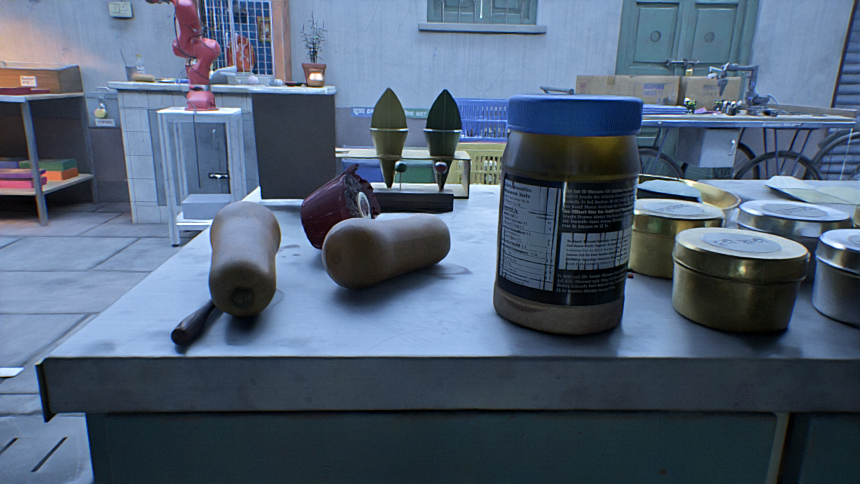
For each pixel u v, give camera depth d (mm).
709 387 402
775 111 3585
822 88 4605
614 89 3943
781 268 415
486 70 4464
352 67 4420
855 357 405
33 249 3442
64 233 3771
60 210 4340
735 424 411
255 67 4363
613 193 399
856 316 449
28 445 1705
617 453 414
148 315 442
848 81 4657
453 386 394
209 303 442
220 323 431
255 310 432
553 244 407
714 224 530
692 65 4583
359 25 4344
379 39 4375
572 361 393
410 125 4551
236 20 4273
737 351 408
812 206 587
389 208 787
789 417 455
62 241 3608
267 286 431
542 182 400
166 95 3820
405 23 4353
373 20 4339
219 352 387
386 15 4333
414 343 406
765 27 4467
